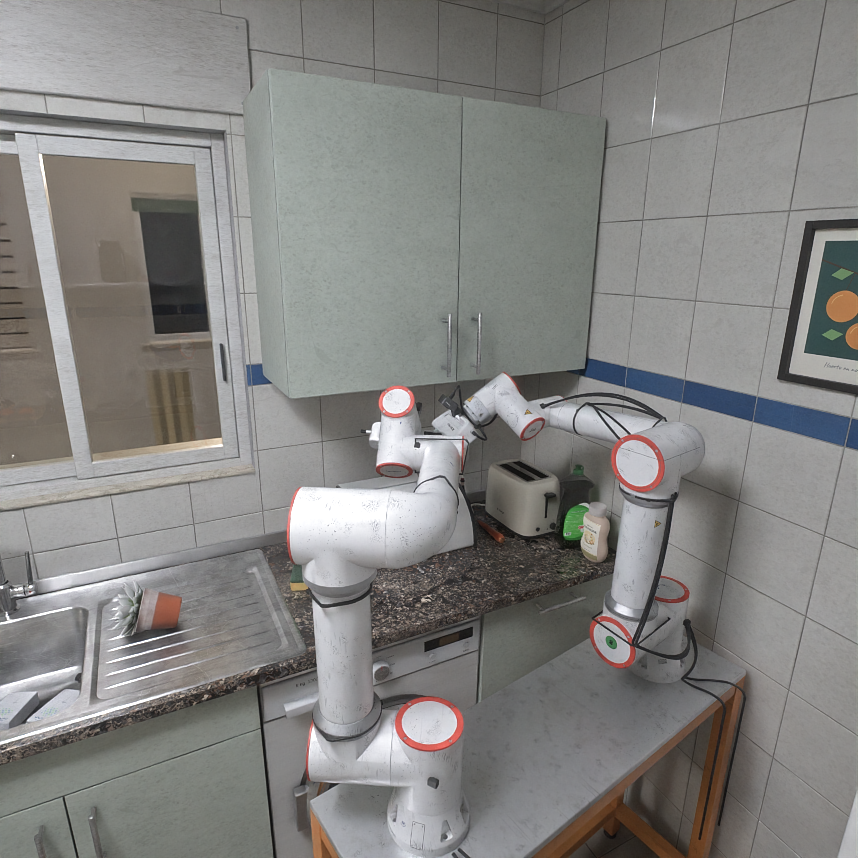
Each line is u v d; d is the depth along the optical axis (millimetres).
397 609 1494
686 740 1643
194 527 1711
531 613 1652
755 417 1334
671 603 1306
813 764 1311
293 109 1233
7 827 1126
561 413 1468
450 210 1460
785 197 1212
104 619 1449
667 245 1493
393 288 1444
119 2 1301
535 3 1752
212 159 1520
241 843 1396
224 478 1712
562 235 1636
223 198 1556
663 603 1310
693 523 1528
